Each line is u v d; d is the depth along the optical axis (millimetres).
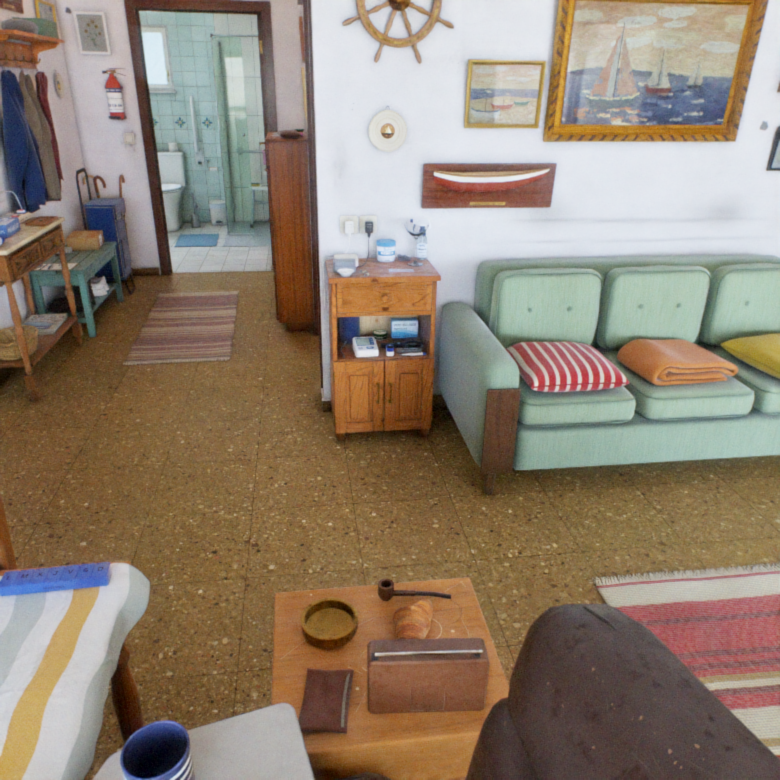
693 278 2942
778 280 2997
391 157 2932
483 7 2733
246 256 6482
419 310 2888
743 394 2685
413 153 2938
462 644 1106
